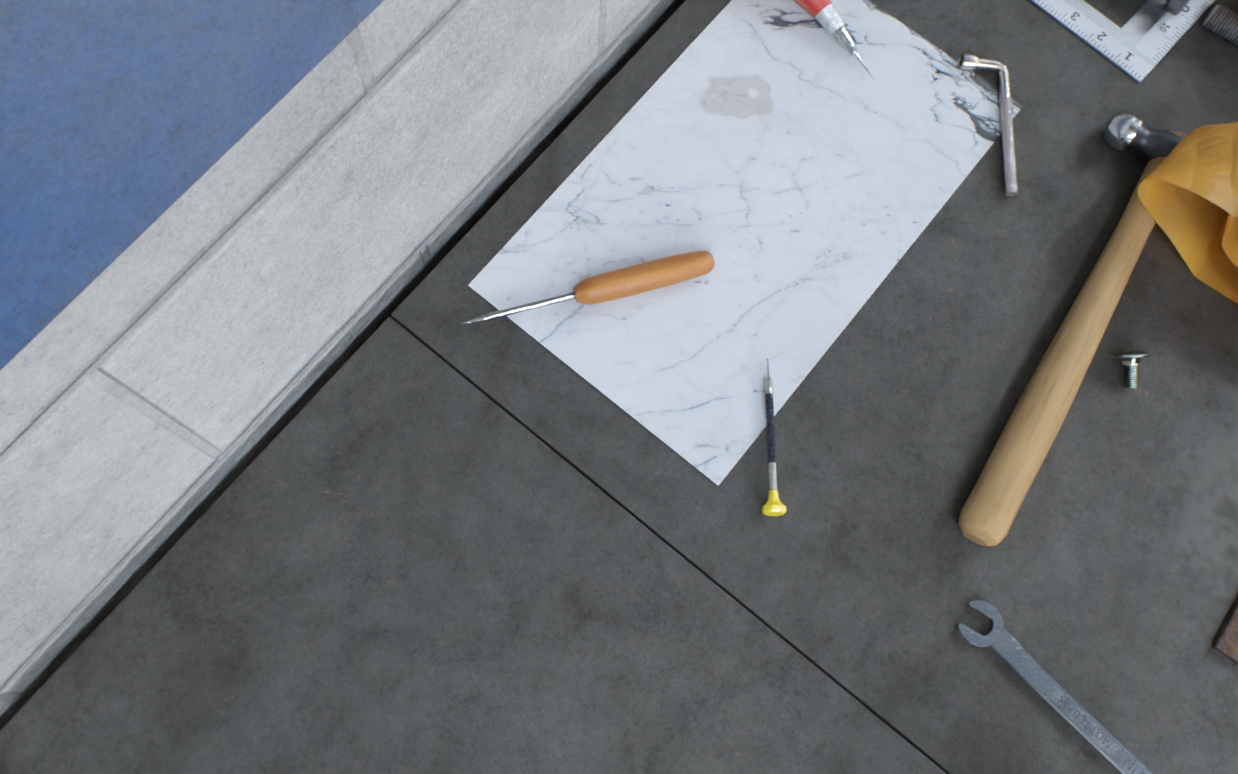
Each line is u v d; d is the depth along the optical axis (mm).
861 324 733
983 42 797
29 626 637
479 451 703
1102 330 713
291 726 653
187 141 456
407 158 640
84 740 649
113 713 654
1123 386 724
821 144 769
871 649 672
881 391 720
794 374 721
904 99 781
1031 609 681
